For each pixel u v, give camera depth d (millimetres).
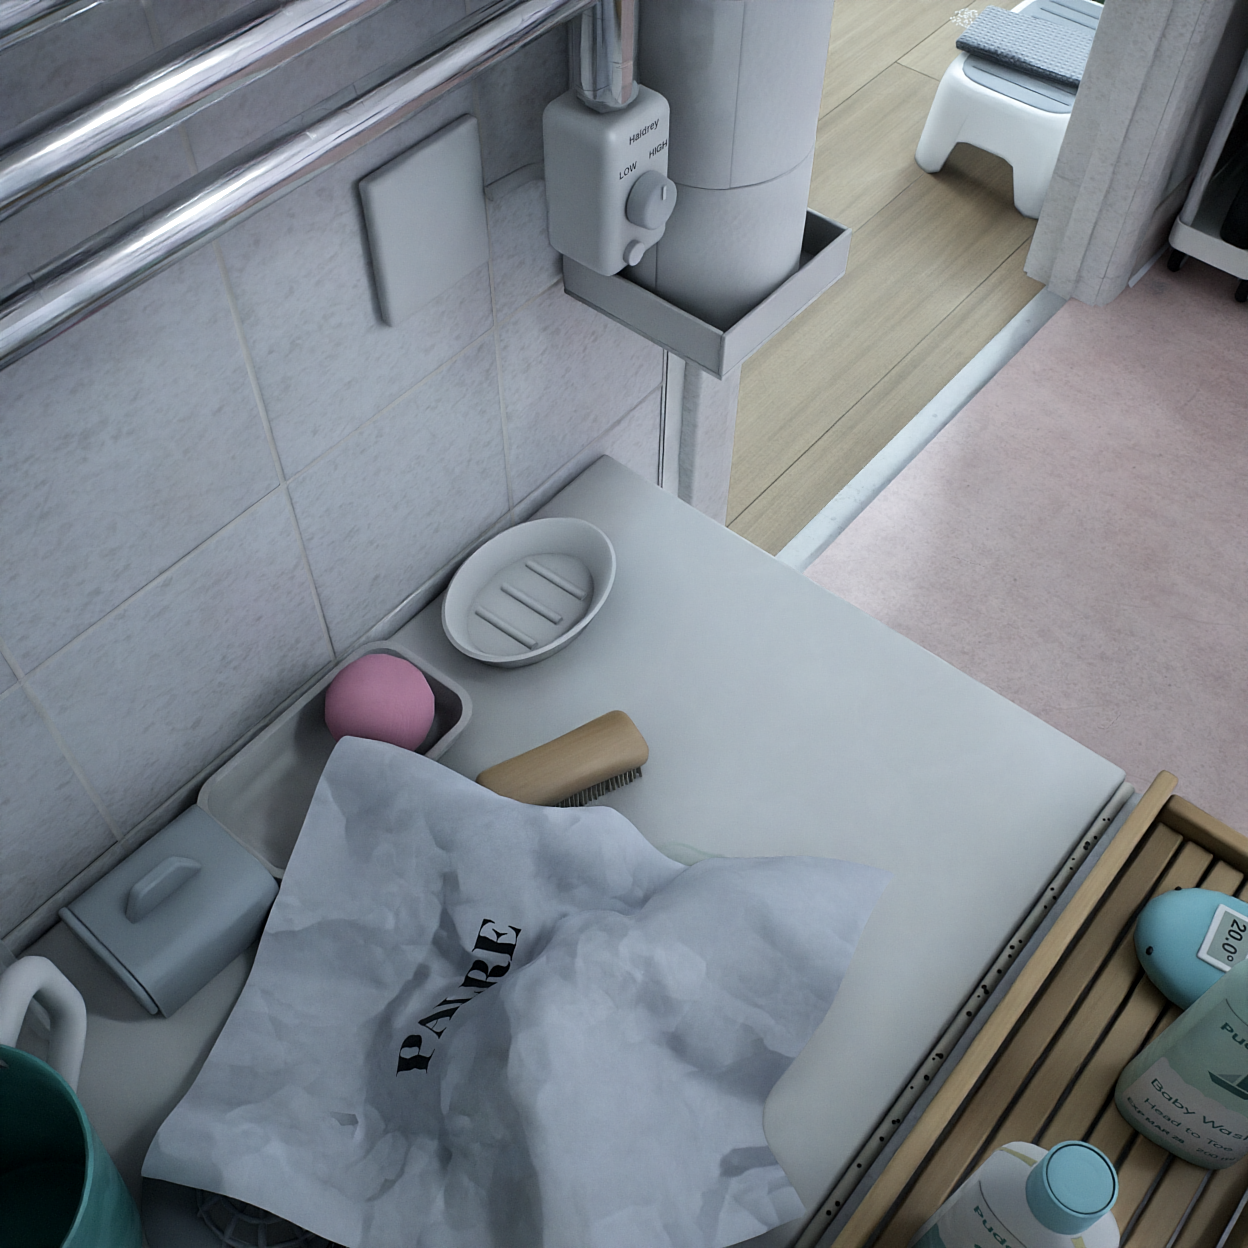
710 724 804
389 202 622
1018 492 1624
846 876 677
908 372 1743
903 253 1884
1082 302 1828
